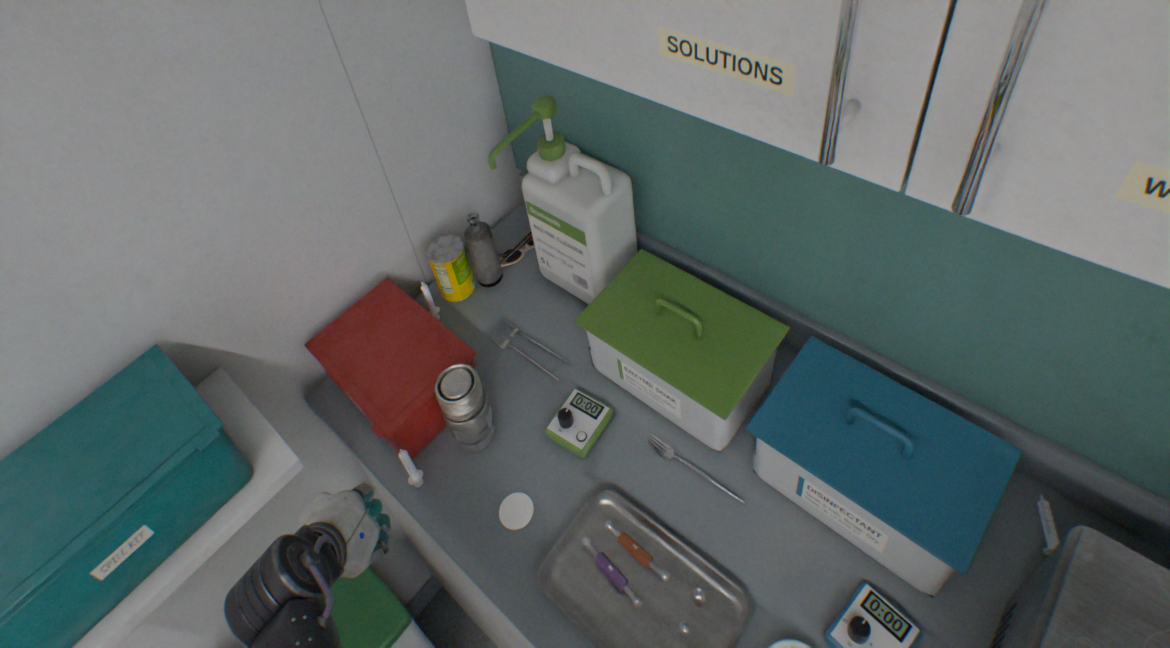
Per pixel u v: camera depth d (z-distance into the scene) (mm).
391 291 1245
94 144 848
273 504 1309
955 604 856
